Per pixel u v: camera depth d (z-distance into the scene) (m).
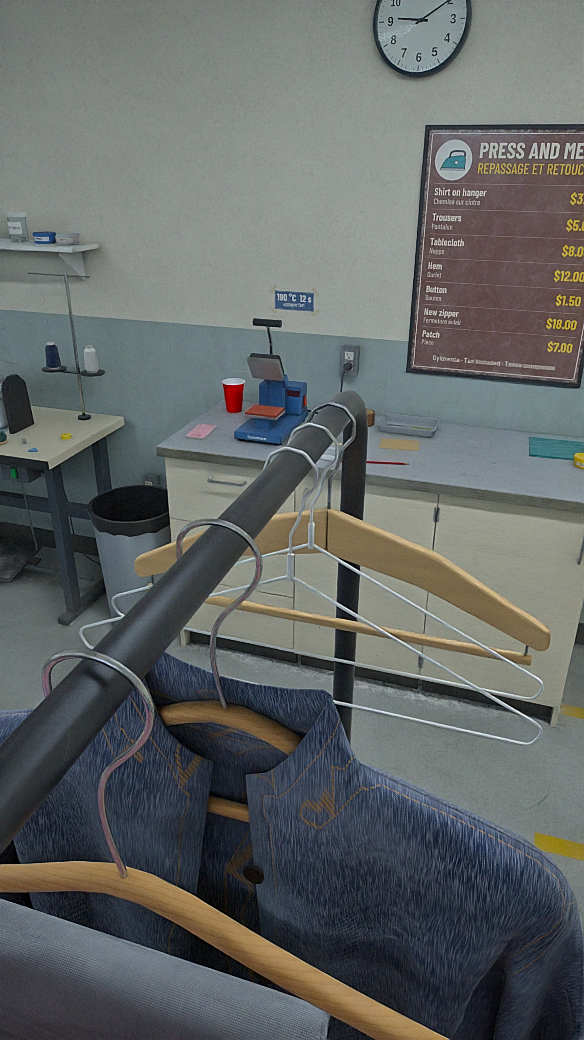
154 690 0.479
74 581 3.092
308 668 2.845
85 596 3.246
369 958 0.504
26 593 3.318
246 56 2.454
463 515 2.302
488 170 2.369
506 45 2.215
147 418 3.201
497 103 2.287
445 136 2.366
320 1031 0.352
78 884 0.350
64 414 3.205
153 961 0.384
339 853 0.446
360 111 2.417
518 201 2.380
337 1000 0.330
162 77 2.568
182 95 2.573
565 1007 0.460
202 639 2.976
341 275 2.669
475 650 0.654
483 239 2.462
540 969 0.436
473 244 2.478
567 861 2.068
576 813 2.221
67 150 2.791
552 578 2.300
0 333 3.252
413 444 2.559
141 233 2.841
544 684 2.477
